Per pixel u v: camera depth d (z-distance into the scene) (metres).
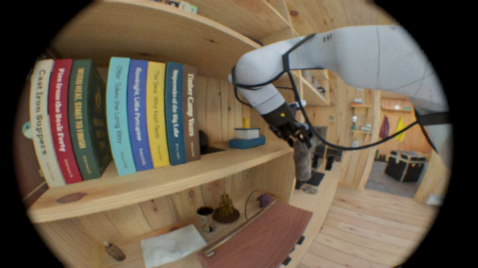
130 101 0.165
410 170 1.020
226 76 0.419
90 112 0.137
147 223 0.346
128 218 0.301
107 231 0.245
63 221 0.121
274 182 0.569
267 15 0.281
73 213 0.071
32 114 0.054
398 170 1.236
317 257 0.547
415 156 0.952
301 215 0.286
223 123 0.510
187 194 0.449
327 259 0.504
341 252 0.521
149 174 0.183
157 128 0.209
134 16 0.085
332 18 0.480
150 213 0.354
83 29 0.062
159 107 0.204
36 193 0.050
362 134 1.234
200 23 0.135
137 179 0.161
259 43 0.406
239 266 0.153
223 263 0.160
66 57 0.097
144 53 0.199
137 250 0.251
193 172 0.200
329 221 0.899
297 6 0.457
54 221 0.094
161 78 0.192
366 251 0.433
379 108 0.995
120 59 0.129
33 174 0.054
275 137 0.529
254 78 0.177
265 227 0.258
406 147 1.827
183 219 0.448
